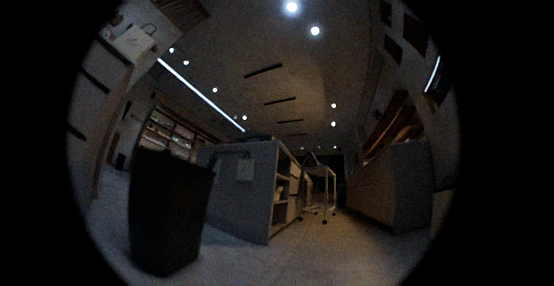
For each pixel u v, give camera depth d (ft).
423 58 1.265
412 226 1.507
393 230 1.895
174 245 0.971
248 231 2.838
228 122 16.848
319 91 9.857
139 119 9.173
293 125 15.790
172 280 0.664
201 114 15.724
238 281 1.072
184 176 1.283
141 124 9.437
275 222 3.941
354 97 9.471
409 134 3.418
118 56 0.966
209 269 1.209
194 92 11.555
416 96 2.404
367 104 8.994
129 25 1.362
